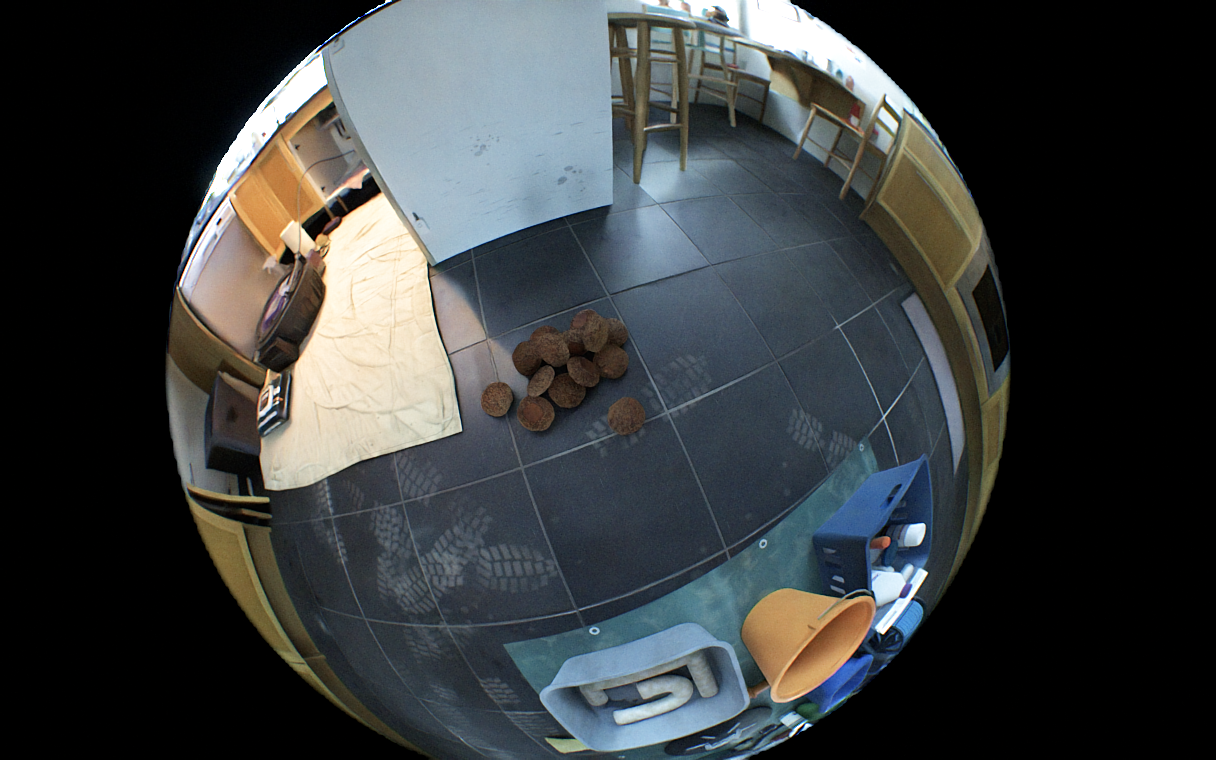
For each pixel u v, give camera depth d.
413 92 0.276
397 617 0.356
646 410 0.528
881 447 0.429
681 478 0.473
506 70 0.319
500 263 0.709
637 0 0.497
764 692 0.205
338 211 1.130
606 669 0.264
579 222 0.757
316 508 0.457
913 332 0.543
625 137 1.031
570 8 0.184
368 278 0.744
